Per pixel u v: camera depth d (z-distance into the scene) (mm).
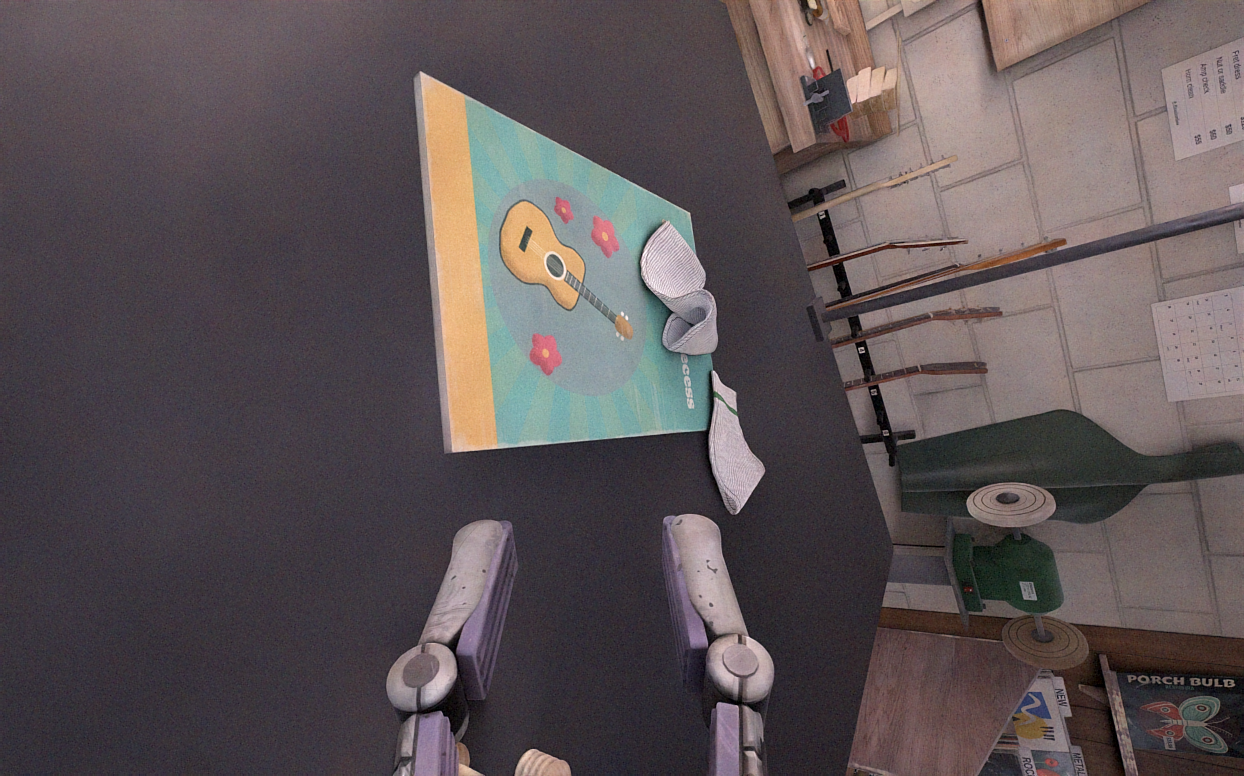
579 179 407
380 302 272
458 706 94
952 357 1626
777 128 1056
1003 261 1332
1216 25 1115
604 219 424
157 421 196
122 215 199
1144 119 1221
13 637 161
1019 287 1468
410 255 291
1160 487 1464
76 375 182
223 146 229
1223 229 1218
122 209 199
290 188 248
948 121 1417
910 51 1405
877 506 914
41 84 188
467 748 267
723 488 490
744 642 94
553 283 364
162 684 185
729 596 105
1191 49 1145
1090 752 1856
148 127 210
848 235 1657
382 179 286
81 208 190
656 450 438
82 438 180
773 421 633
